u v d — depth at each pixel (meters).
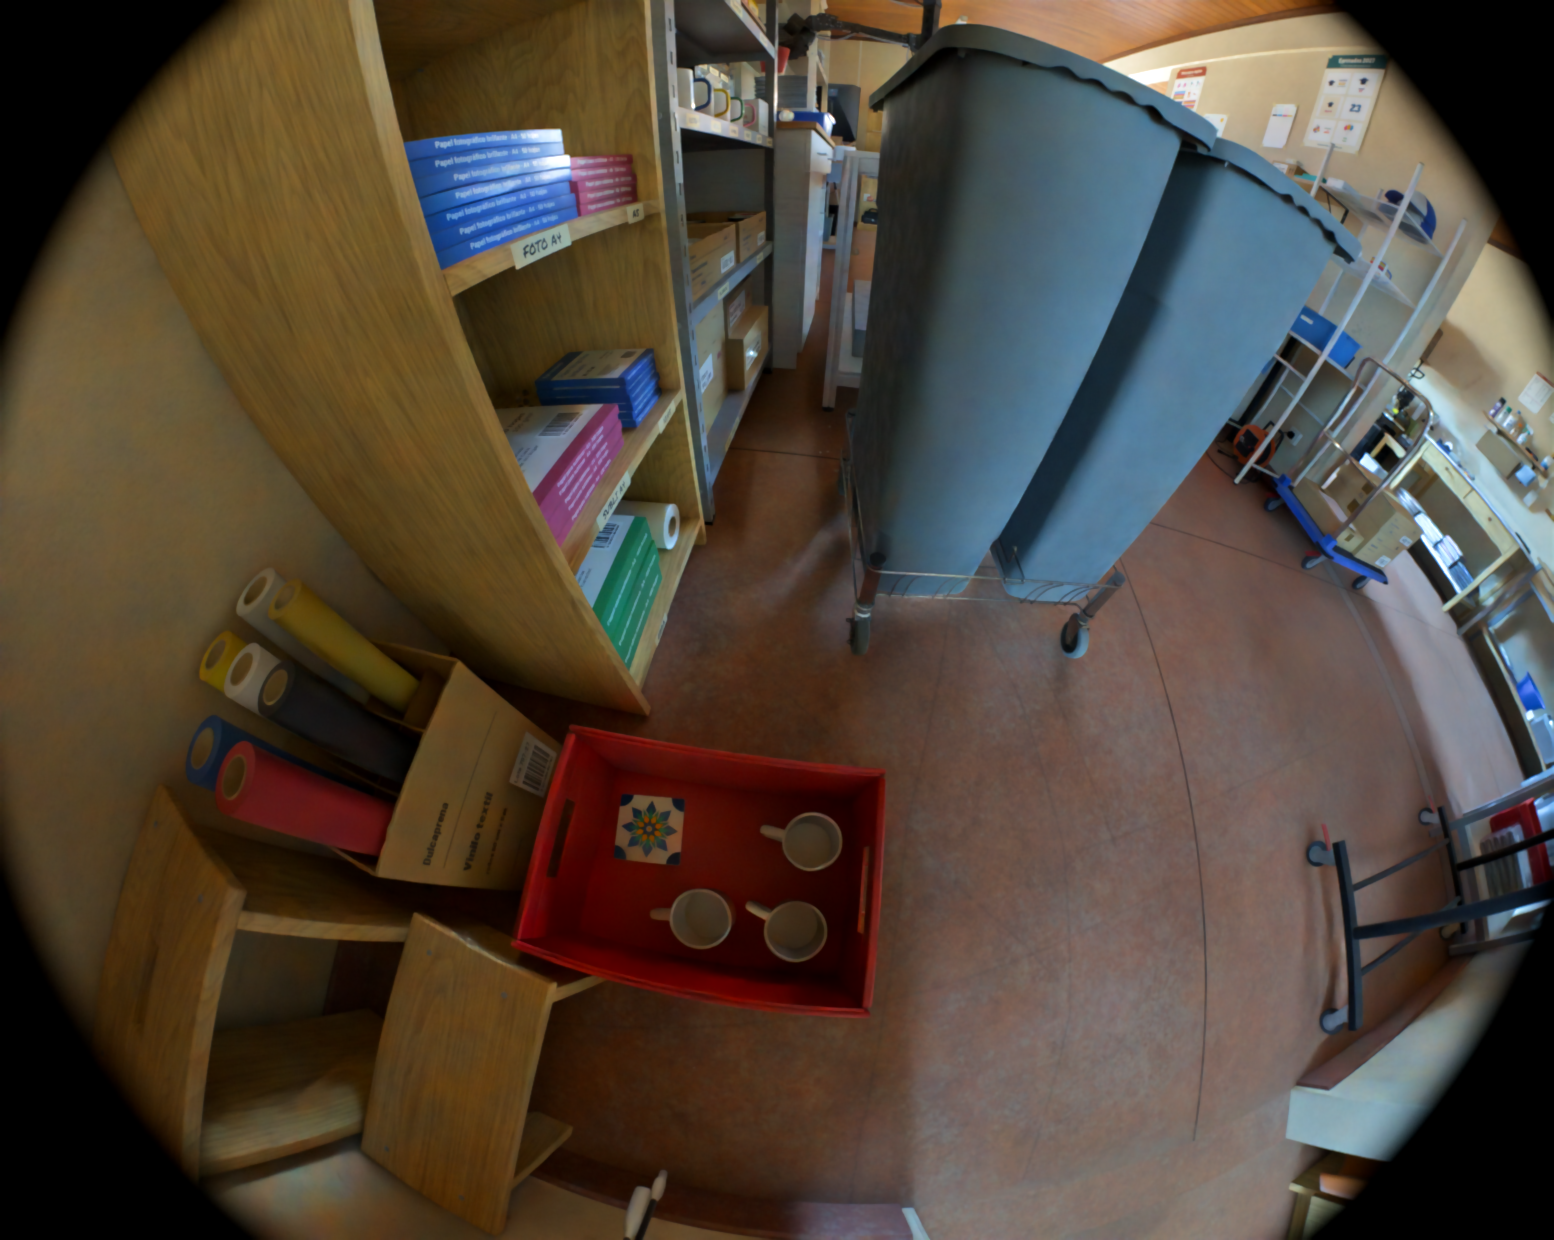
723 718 0.752
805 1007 0.348
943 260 0.322
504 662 0.674
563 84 0.273
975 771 0.695
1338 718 0.682
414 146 0.130
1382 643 0.837
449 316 0.205
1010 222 0.271
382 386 0.238
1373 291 0.550
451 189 0.174
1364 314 0.638
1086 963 0.481
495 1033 0.273
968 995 0.477
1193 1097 0.278
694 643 0.839
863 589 0.723
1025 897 0.561
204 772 0.166
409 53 0.158
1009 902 0.559
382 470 0.317
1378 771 0.558
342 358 0.214
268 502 0.317
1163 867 0.556
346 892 0.314
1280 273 0.208
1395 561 1.214
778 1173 0.314
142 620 0.167
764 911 0.494
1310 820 0.540
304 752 0.365
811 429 1.285
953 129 0.224
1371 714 0.669
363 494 0.350
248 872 0.199
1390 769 0.549
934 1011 0.467
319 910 0.237
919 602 0.906
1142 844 0.588
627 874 0.576
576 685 0.689
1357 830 0.485
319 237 0.133
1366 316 0.632
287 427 0.271
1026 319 0.346
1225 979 0.400
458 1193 0.139
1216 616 0.902
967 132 0.217
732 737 0.732
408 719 0.421
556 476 0.423
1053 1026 0.427
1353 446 0.908
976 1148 0.318
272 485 0.318
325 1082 0.176
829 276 2.574
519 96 0.277
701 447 0.843
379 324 0.195
